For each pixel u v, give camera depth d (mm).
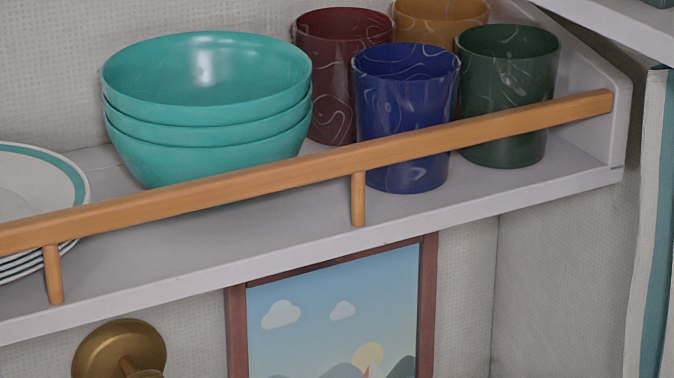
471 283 1272
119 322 1082
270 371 1183
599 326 1142
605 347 1141
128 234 874
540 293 1217
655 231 859
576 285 1161
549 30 1005
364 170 863
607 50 1049
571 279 1166
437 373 1301
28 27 945
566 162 977
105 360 1075
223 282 842
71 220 770
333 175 851
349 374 1232
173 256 847
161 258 844
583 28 1071
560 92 1007
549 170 964
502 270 1270
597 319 1143
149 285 815
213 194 811
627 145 1052
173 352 1129
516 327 1270
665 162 837
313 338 1192
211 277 835
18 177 897
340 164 850
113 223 785
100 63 984
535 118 917
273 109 852
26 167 905
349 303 1196
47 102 976
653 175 840
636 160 1046
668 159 837
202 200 809
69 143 999
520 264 1238
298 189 936
